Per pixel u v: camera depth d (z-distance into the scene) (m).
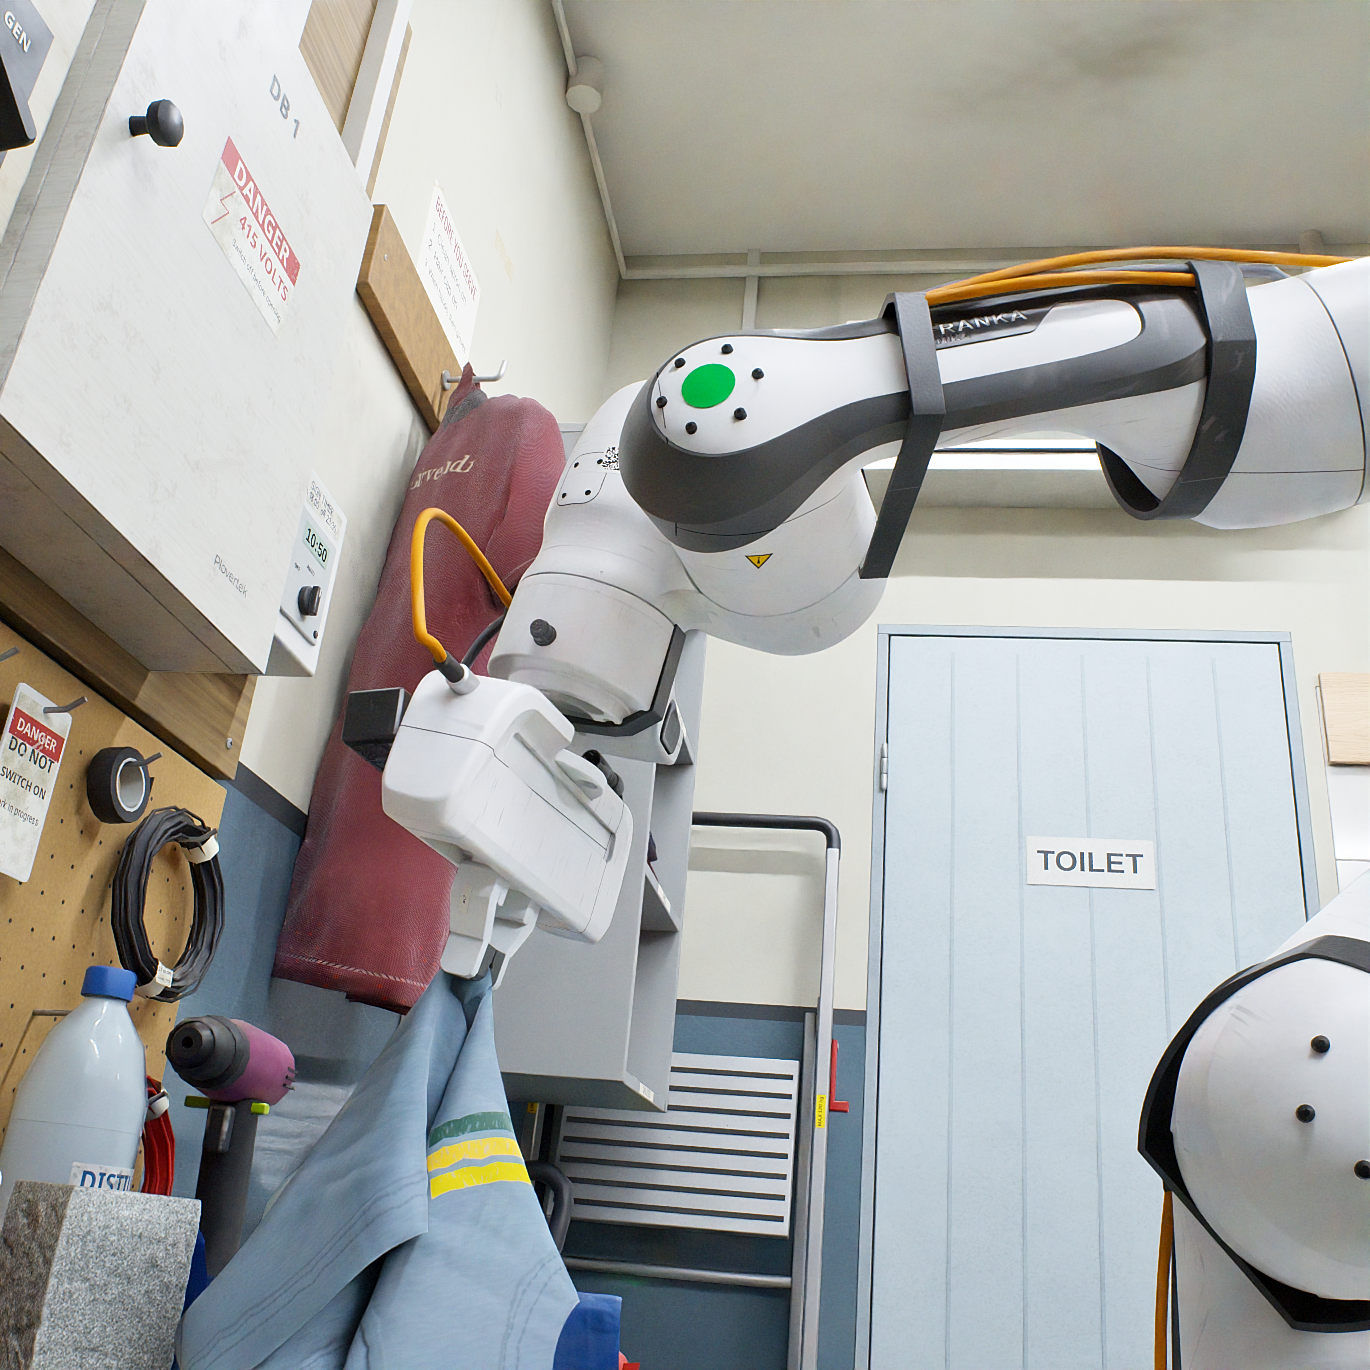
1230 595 2.245
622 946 1.562
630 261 2.725
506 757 0.575
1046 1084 1.964
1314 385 0.548
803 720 2.257
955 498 2.359
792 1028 2.048
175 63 0.817
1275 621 2.215
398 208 1.496
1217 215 2.479
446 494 1.380
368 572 1.441
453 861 0.599
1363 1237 0.367
